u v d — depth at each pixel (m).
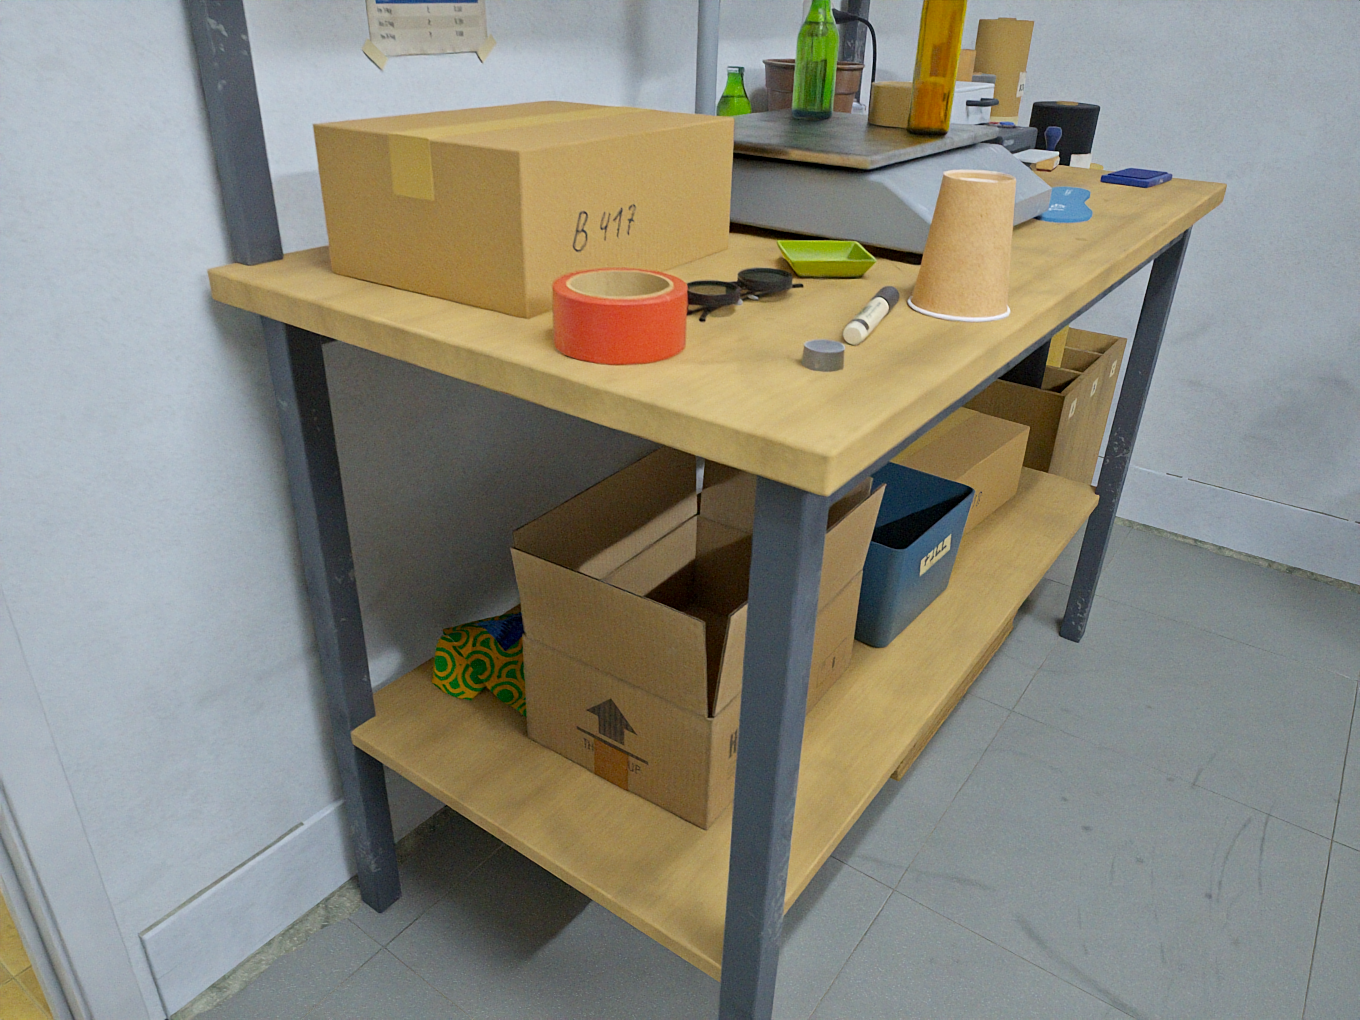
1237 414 2.186
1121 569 2.213
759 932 0.854
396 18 1.048
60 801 0.984
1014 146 1.484
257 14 0.928
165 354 0.952
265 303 0.902
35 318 0.849
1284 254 2.024
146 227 0.903
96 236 0.870
